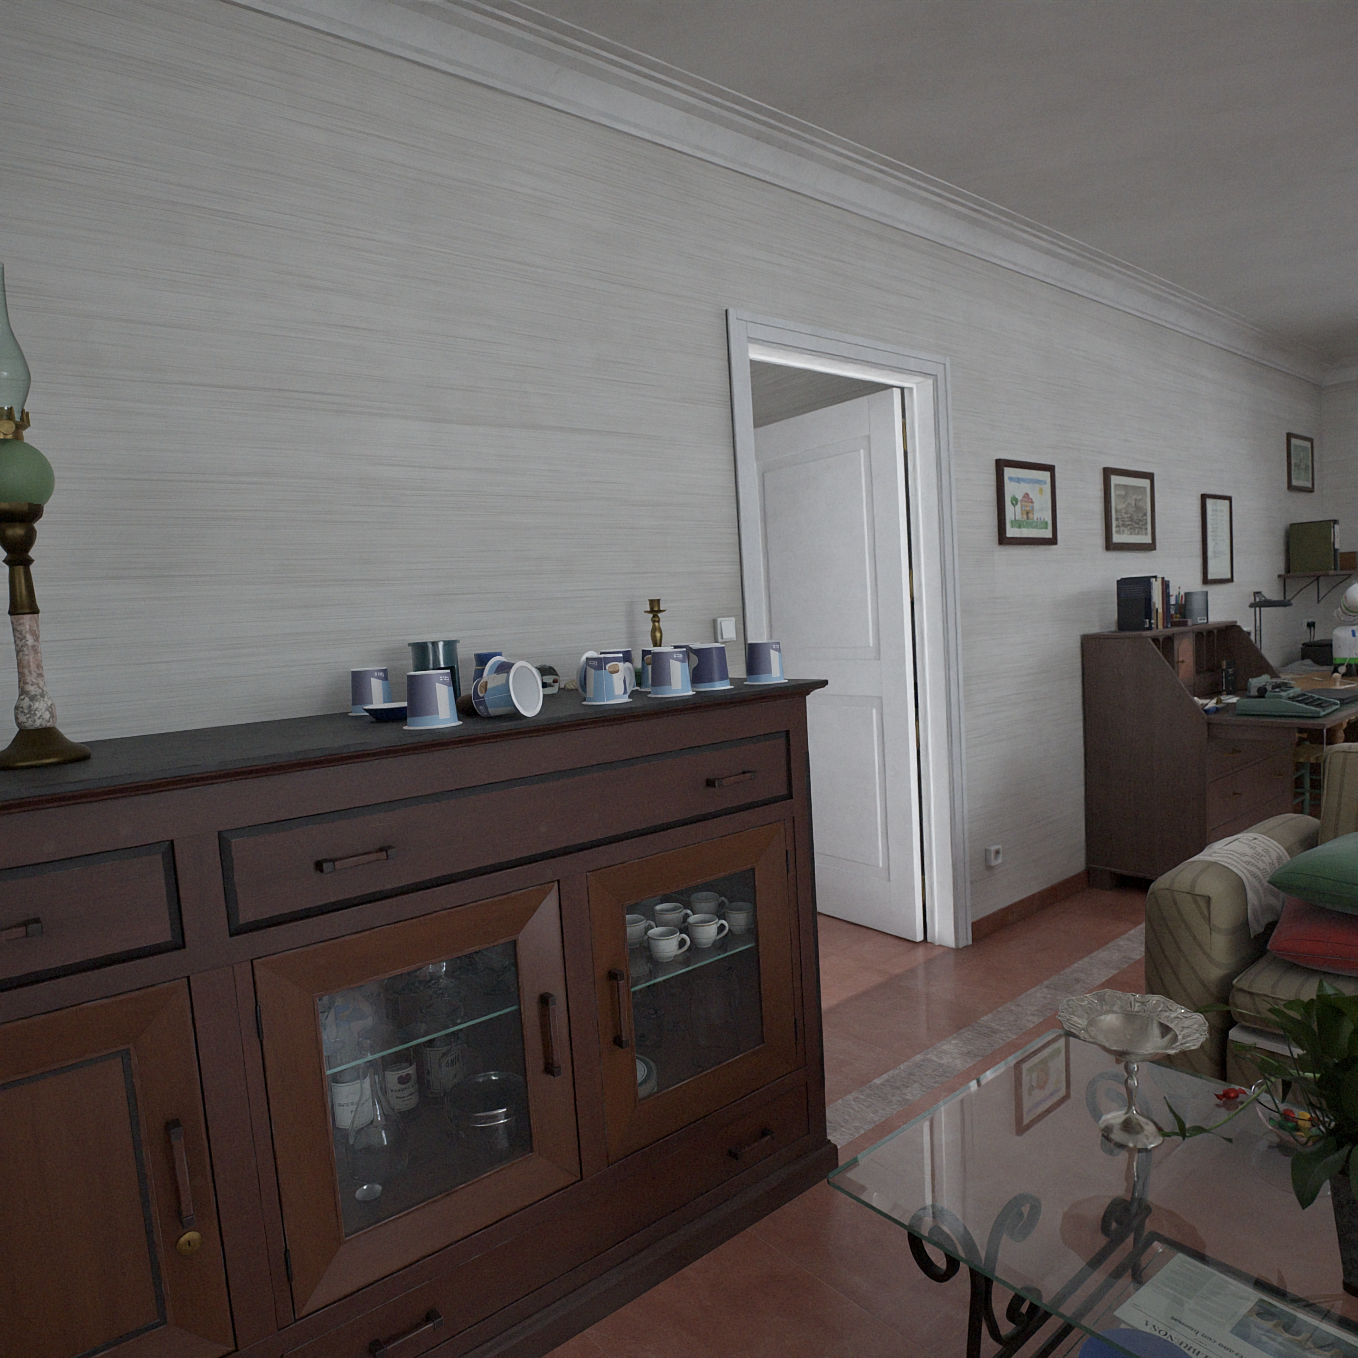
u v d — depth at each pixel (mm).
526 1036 1544
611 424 2287
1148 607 3737
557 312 2181
